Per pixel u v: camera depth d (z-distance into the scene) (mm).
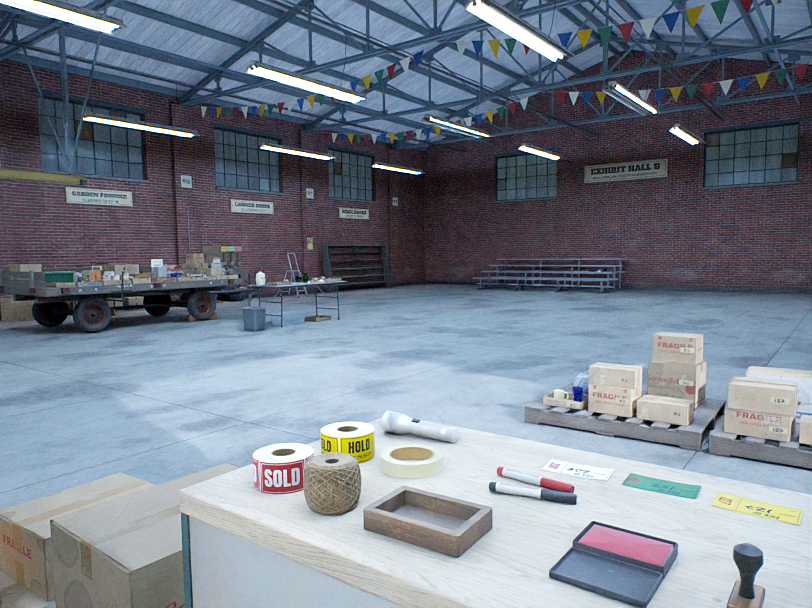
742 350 7682
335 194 20267
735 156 17610
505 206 21970
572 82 13626
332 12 13414
